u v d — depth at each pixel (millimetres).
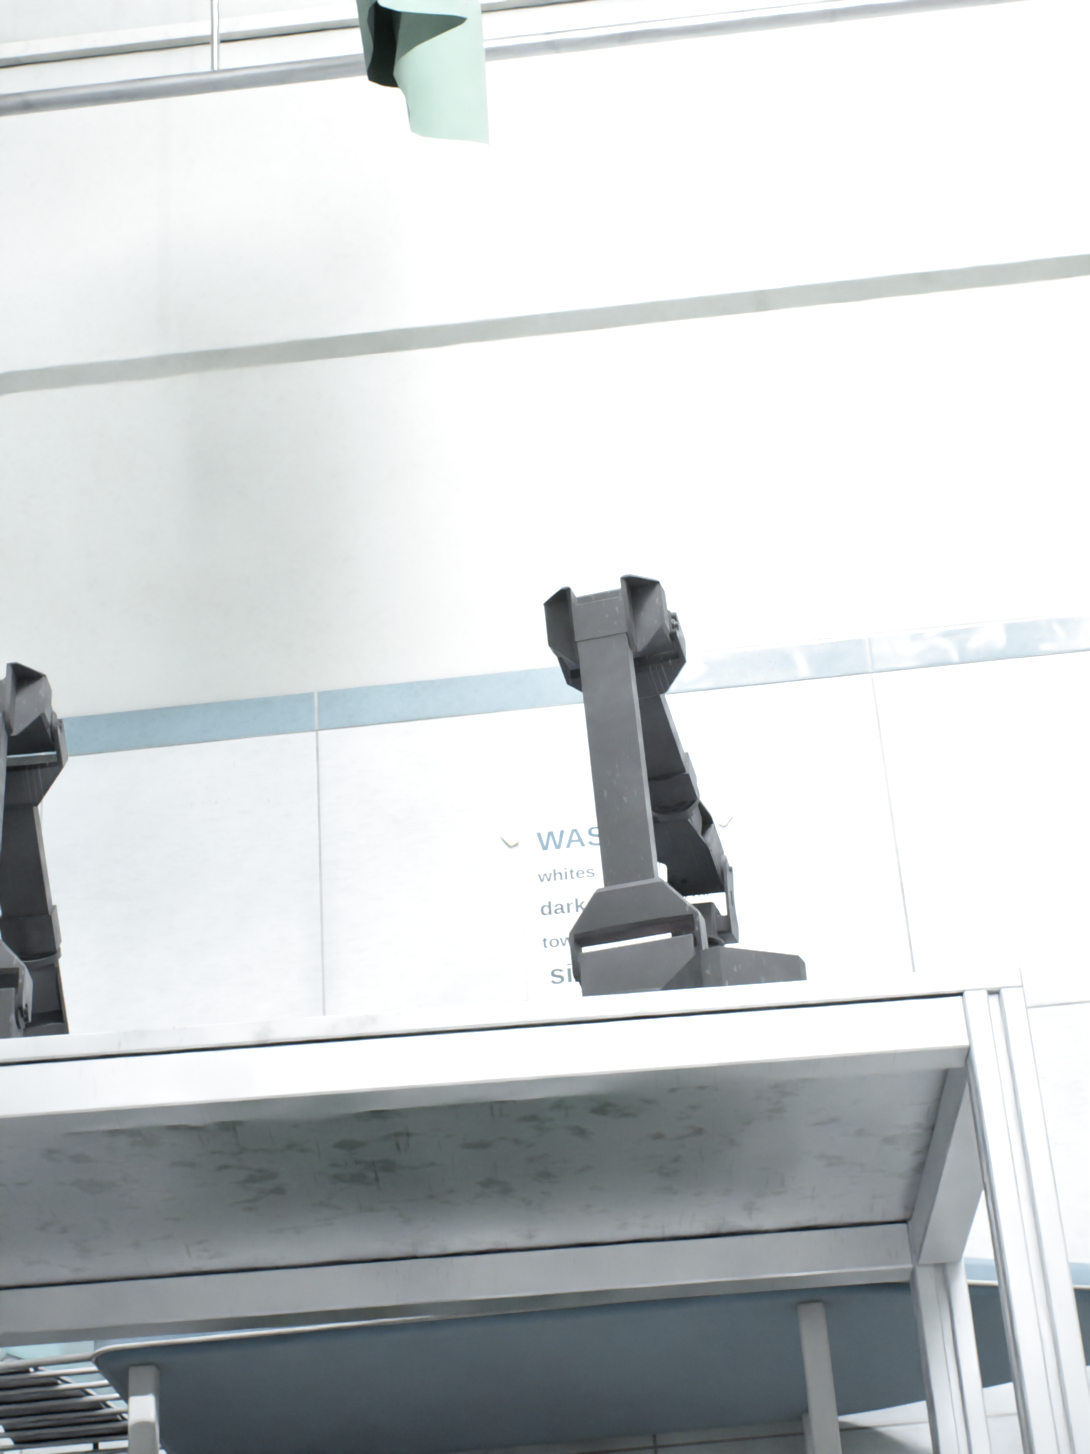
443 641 3016
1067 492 3040
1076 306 3164
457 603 3038
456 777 2921
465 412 3166
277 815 2917
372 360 3215
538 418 3153
